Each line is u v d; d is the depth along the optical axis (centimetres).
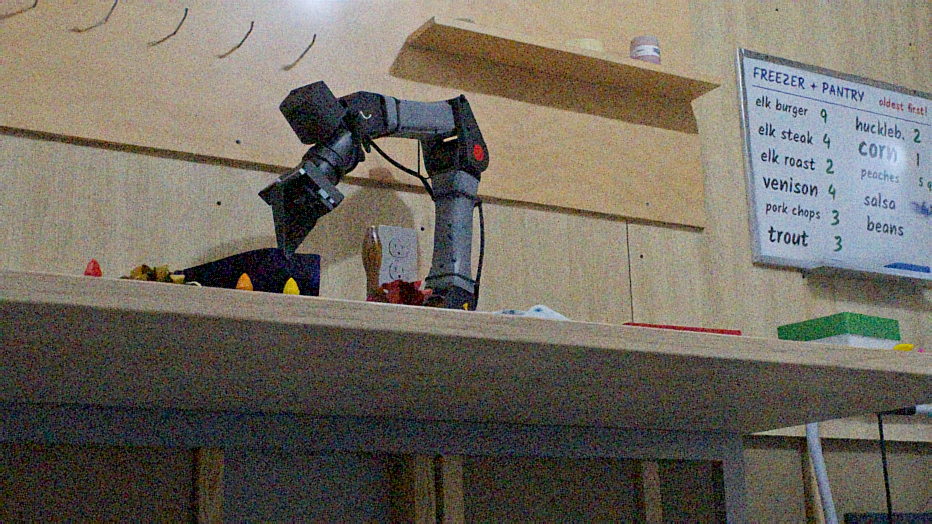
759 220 252.5
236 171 198.9
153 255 189.0
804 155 263.3
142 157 191.6
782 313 251.2
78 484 178.5
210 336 128.6
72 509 177.3
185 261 191.3
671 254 240.1
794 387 175.7
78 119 186.6
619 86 240.1
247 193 199.0
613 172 235.8
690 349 148.7
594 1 243.0
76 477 178.6
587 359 148.7
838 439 254.3
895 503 258.3
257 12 205.7
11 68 183.3
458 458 208.7
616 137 238.1
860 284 264.3
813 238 259.1
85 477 179.2
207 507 185.9
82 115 187.1
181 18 198.6
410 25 220.2
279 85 204.7
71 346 131.4
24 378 149.3
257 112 201.6
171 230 191.3
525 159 226.2
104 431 171.9
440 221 199.5
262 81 203.3
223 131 197.9
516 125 226.9
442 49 221.2
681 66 250.7
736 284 246.7
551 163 229.0
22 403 167.4
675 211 241.3
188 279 164.5
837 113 271.4
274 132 202.3
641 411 195.3
